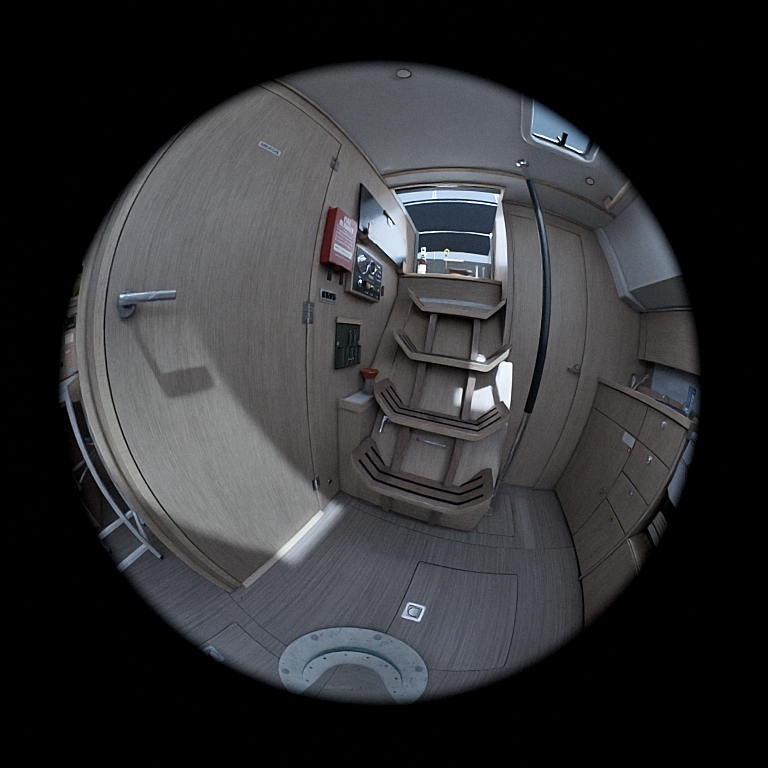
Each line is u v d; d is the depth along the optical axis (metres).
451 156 0.418
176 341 0.221
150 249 0.091
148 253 0.091
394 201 0.919
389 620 0.300
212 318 0.291
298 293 0.514
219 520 0.313
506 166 0.346
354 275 0.709
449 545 0.659
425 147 0.392
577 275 0.574
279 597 0.318
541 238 0.405
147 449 0.158
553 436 0.850
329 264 0.576
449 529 0.758
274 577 0.403
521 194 0.504
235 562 0.318
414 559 0.598
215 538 0.280
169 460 0.209
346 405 0.834
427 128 0.256
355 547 0.652
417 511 0.817
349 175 0.491
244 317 0.371
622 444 0.336
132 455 0.118
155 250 0.103
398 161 0.530
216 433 0.340
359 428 0.840
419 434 0.890
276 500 0.545
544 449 0.889
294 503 0.641
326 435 0.818
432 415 0.859
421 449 0.860
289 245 0.419
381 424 0.923
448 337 1.040
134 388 0.136
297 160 0.266
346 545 0.657
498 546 0.591
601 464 0.461
